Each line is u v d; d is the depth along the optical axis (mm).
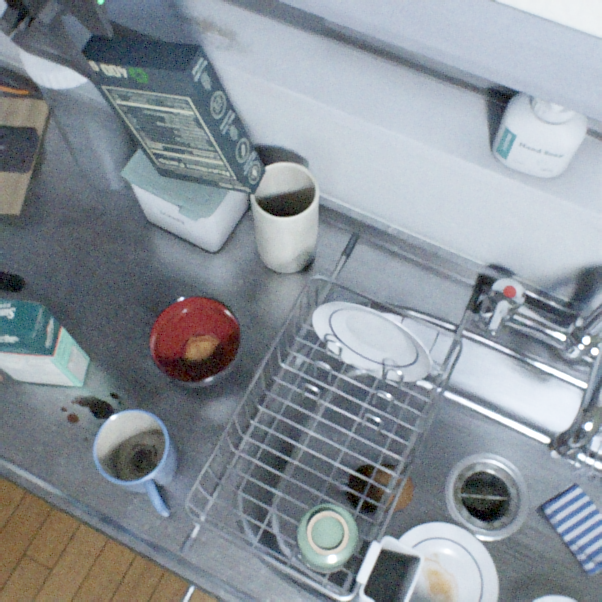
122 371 882
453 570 947
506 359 906
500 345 897
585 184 742
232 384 875
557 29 157
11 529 1609
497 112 781
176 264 945
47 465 833
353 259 948
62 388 873
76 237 962
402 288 930
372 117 778
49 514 1624
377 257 949
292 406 941
